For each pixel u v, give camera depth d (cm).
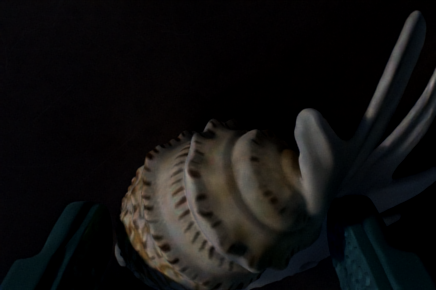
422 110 11.7
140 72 11.2
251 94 12.0
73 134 12.2
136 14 10.2
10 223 14.1
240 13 10.5
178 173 9.2
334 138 7.7
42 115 11.6
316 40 11.2
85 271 9.4
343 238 9.7
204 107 12.1
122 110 11.8
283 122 12.8
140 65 11.1
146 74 11.2
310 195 8.3
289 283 18.2
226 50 11.1
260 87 11.9
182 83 11.5
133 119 12.1
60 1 9.8
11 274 8.0
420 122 11.8
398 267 7.7
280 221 8.2
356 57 11.6
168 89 11.6
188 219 8.6
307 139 7.6
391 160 11.7
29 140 12.1
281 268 8.7
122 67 11.0
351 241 9.1
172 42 10.8
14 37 10.2
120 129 12.2
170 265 9.0
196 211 8.0
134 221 9.3
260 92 12.0
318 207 8.4
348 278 9.1
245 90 11.9
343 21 10.9
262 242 8.3
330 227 11.0
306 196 8.3
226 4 10.3
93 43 10.5
